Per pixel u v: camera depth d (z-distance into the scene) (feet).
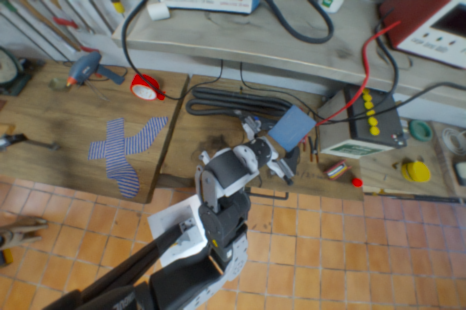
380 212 4.217
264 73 1.824
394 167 1.726
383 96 1.291
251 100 1.736
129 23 0.675
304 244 3.846
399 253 3.860
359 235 3.978
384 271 3.696
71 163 1.455
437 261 3.824
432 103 1.746
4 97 1.671
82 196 3.903
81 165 1.455
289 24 0.772
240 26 0.730
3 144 0.972
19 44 1.756
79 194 3.915
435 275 3.701
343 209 4.198
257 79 1.949
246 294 3.409
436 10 0.543
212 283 0.669
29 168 1.408
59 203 3.798
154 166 1.500
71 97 1.718
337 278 3.604
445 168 1.798
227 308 3.292
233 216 0.642
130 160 1.505
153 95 1.724
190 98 1.792
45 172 1.407
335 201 4.263
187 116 1.708
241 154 0.725
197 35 0.698
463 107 0.729
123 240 3.628
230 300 3.350
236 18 0.762
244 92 1.864
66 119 1.616
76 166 1.448
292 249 3.793
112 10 1.258
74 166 1.447
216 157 0.582
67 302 0.545
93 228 3.664
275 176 1.538
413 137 1.897
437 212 4.301
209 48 0.677
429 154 1.850
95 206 3.845
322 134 1.656
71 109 1.663
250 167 0.708
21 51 1.885
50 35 1.581
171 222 2.475
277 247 3.795
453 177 1.722
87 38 1.588
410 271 3.714
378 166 1.745
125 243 3.609
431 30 0.606
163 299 0.508
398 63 0.731
